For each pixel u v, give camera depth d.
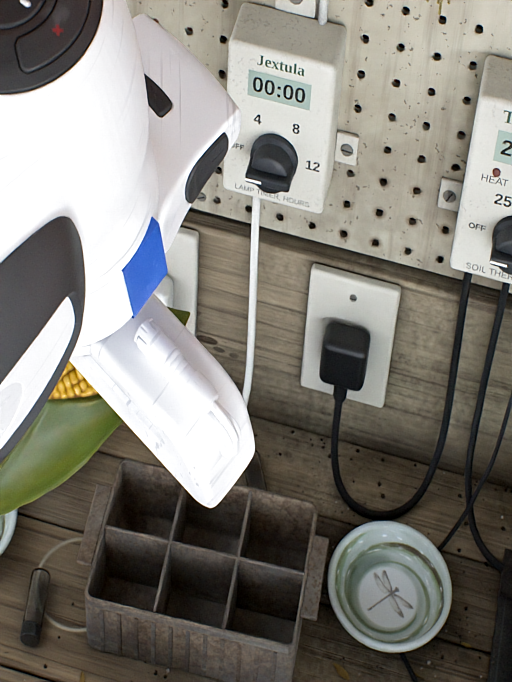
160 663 1.088
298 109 0.987
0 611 1.109
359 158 1.053
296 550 1.150
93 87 0.497
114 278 0.601
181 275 1.141
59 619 1.108
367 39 0.995
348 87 1.018
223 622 1.051
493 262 0.991
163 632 1.062
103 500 1.104
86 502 1.170
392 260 1.105
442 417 1.177
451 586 1.115
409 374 1.157
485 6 0.951
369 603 1.119
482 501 1.194
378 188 1.066
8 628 1.101
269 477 1.195
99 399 0.762
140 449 1.202
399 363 1.153
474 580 1.151
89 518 1.094
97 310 0.614
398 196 1.066
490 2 0.949
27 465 0.764
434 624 1.098
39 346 0.527
